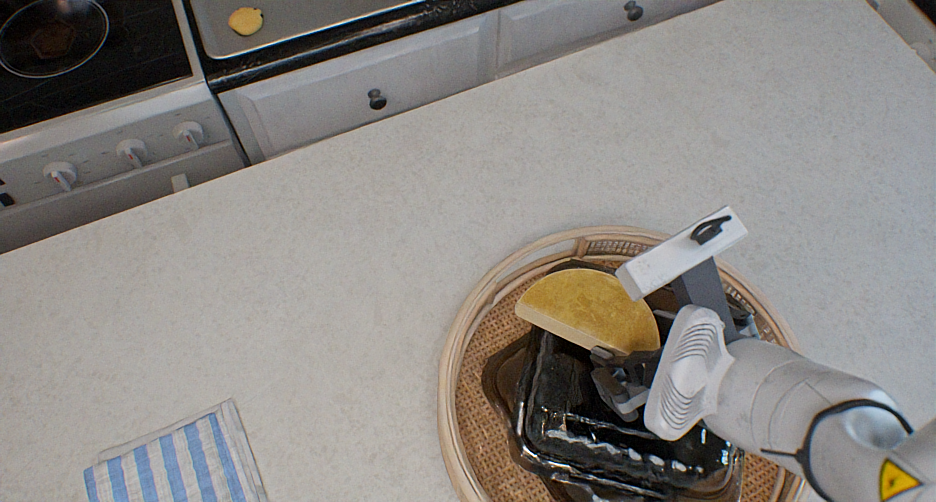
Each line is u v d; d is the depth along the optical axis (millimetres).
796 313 862
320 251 906
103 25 1071
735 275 803
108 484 762
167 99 1023
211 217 931
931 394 815
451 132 990
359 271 893
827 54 1050
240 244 912
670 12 1337
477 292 794
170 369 836
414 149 978
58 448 795
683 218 924
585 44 1341
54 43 1053
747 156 968
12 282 890
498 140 983
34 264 901
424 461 785
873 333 850
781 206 931
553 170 960
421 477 778
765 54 1051
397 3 1087
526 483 763
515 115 1003
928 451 333
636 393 556
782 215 925
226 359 841
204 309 871
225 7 1086
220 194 947
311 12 1080
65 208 1108
